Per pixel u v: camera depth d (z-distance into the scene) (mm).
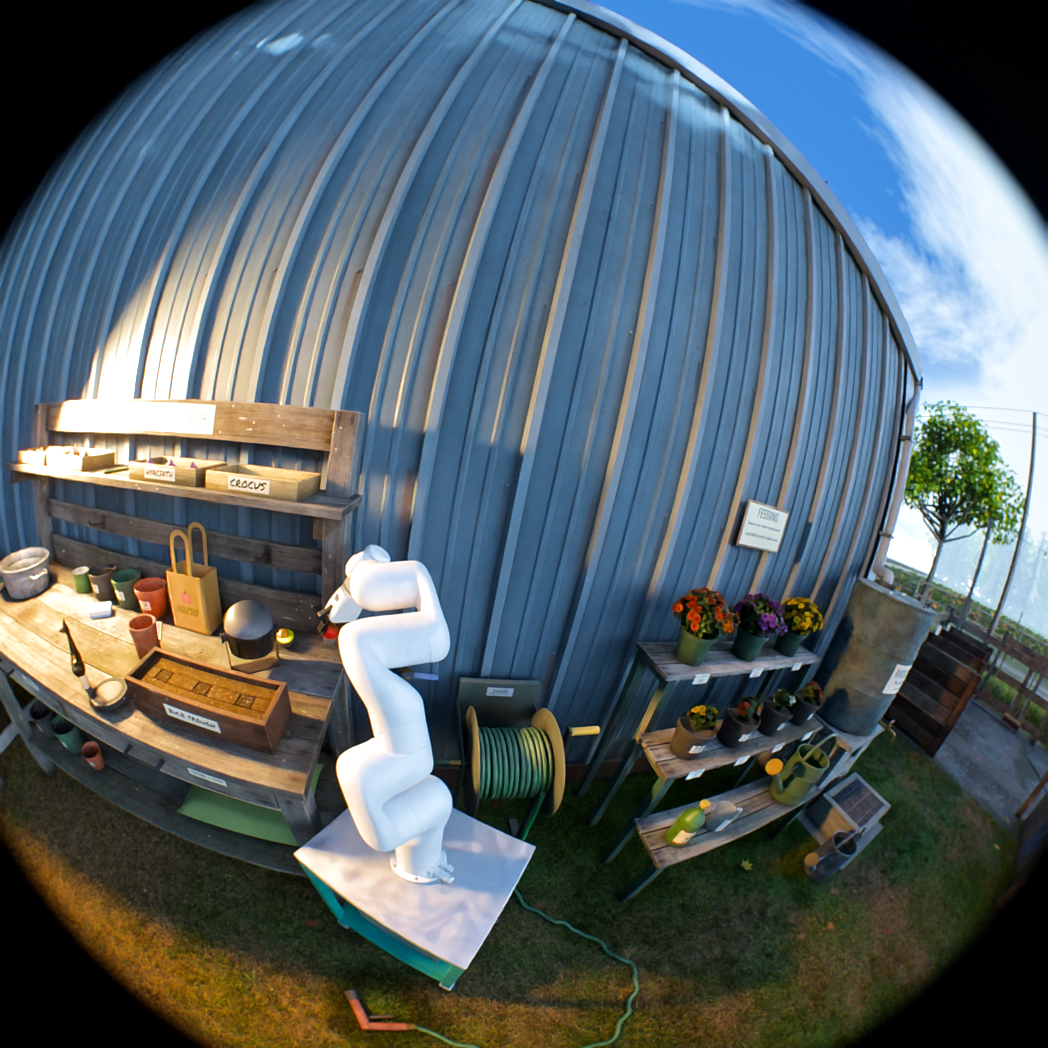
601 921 847
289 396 904
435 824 466
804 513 1475
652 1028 341
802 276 1109
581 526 1232
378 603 565
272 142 517
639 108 733
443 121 671
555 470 1155
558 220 898
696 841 925
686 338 1108
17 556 410
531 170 812
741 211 967
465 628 1249
